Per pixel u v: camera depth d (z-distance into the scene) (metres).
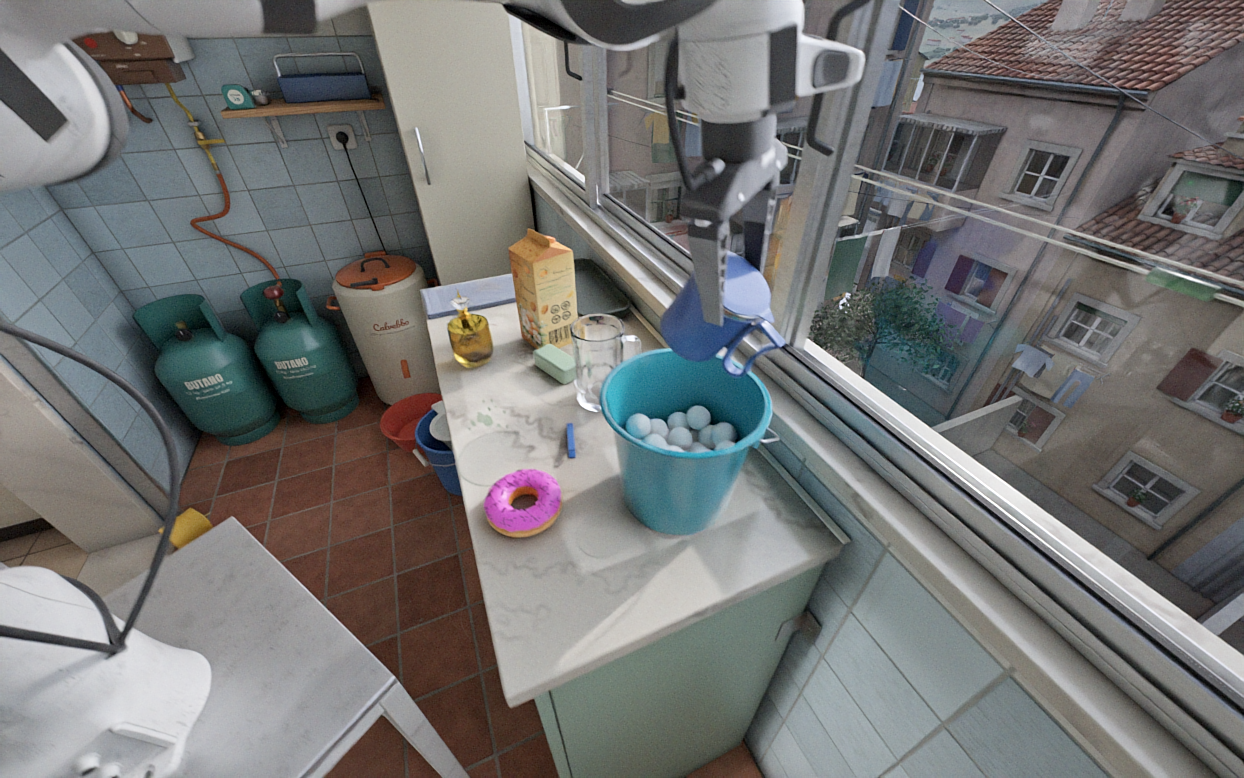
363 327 1.855
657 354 0.656
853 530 0.617
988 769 0.515
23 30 0.242
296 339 1.837
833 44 0.343
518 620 0.545
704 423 0.665
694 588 0.575
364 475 1.843
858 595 0.642
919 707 0.588
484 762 1.136
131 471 1.523
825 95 0.543
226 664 0.573
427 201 1.624
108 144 0.324
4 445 1.308
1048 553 0.452
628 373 0.642
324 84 1.557
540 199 1.692
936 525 0.539
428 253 2.128
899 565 0.560
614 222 1.289
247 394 1.877
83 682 0.434
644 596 0.567
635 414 0.657
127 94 1.493
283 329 1.833
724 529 0.641
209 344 1.765
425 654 1.327
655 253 1.115
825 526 0.644
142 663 0.487
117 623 0.477
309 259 1.953
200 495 1.768
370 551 1.582
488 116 1.553
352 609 1.428
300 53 1.533
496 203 1.718
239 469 1.869
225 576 0.662
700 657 0.679
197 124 1.566
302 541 1.613
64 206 1.579
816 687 0.798
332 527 1.657
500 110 1.557
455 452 0.755
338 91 1.580
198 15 0.250
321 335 1.900
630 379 0.648
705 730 0.937
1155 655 0.387
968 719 0.523
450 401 0.854
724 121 0.366
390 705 0.573
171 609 0.626
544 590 0.574
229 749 0.506
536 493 0.662
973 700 0.512
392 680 0.560
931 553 0.511
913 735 0.610
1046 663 0.424
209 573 0.666
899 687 0.612
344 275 1.825
